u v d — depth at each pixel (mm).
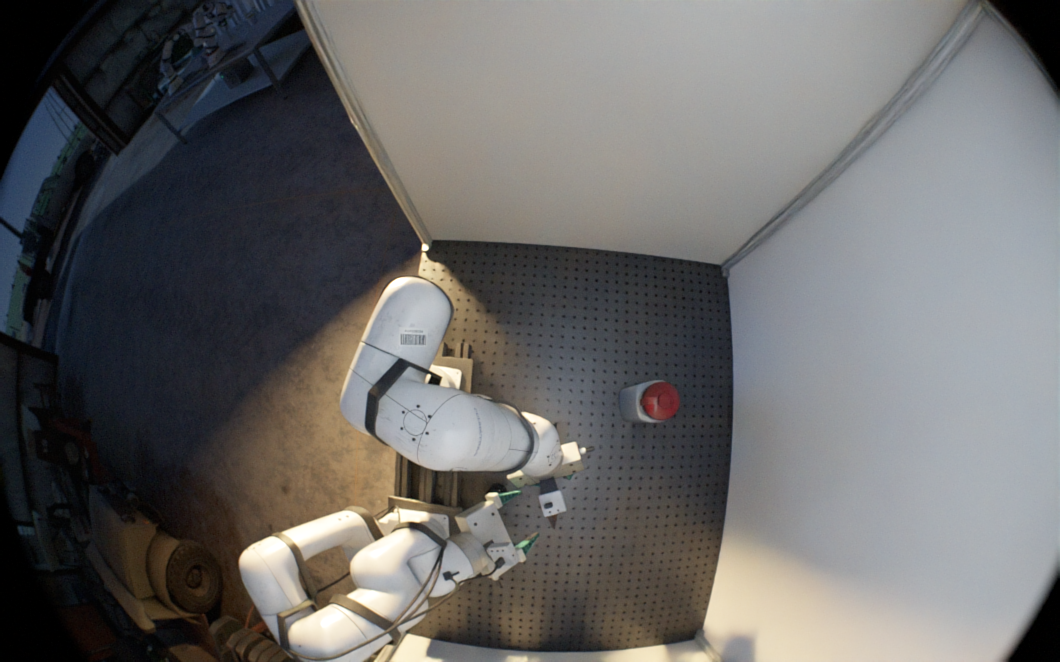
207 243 1824
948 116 154
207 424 1525
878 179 335
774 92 337
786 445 569
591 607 683
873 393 364
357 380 305
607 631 664
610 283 874
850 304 431
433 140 520
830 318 482
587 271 886
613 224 767
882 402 342
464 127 492
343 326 1713
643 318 856
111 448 1321
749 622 493
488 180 635
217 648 620
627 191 639
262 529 1404
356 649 223
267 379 1623
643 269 886
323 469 1530
